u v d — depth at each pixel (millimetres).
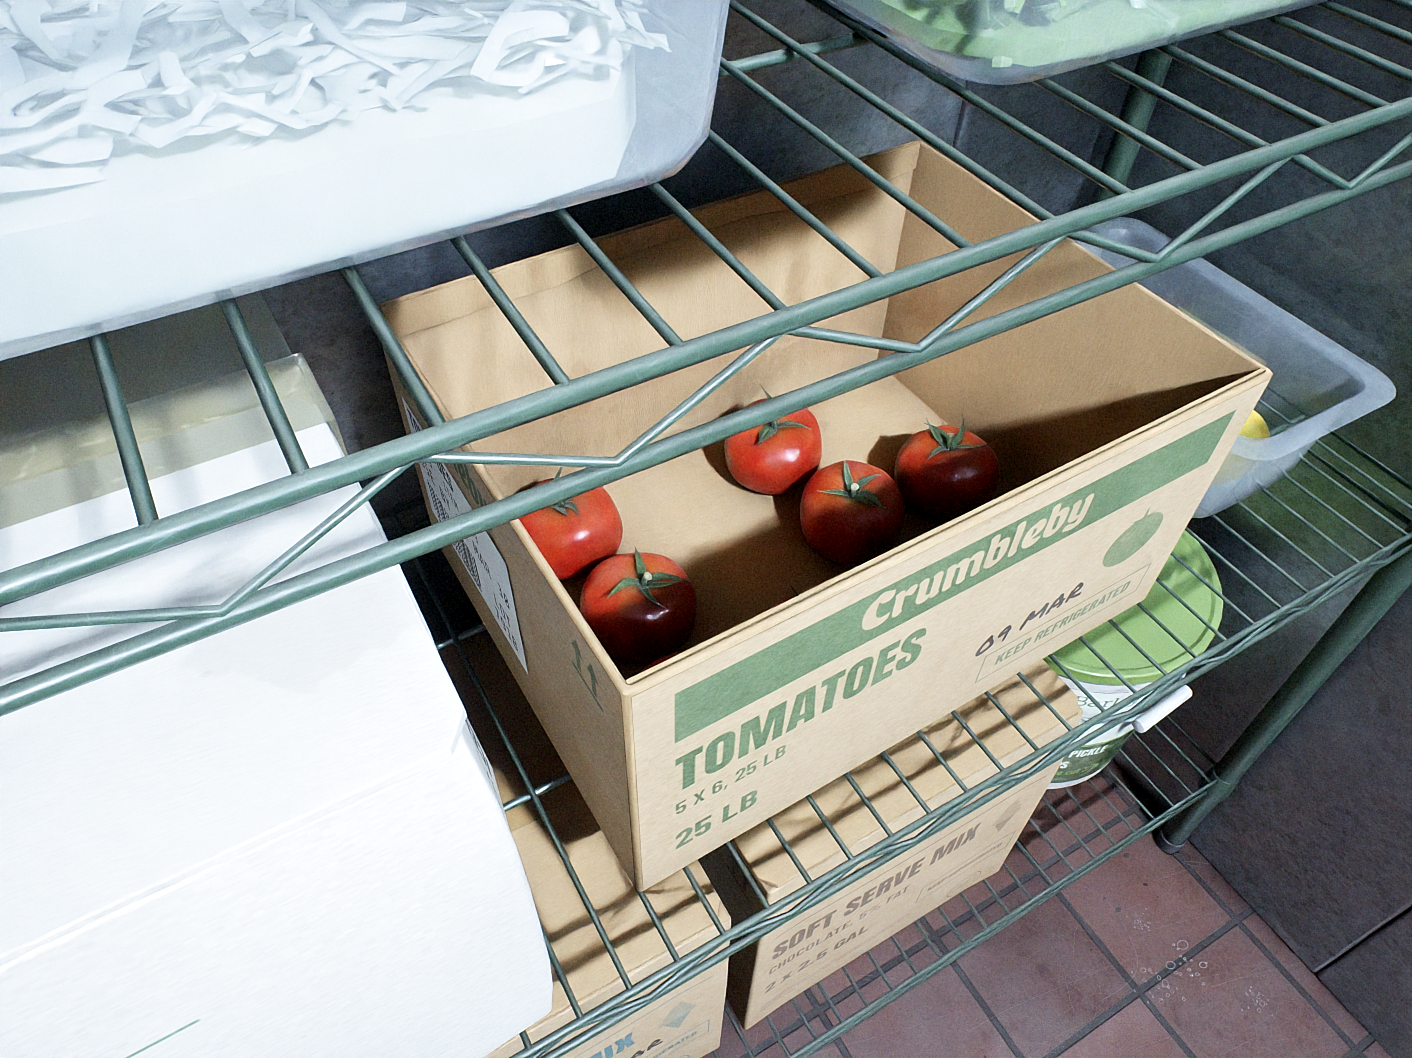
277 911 305
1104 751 985
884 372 262
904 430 791
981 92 789
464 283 577
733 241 670
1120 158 881
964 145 819
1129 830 1191
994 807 803
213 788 288
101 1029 296
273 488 189
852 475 682
